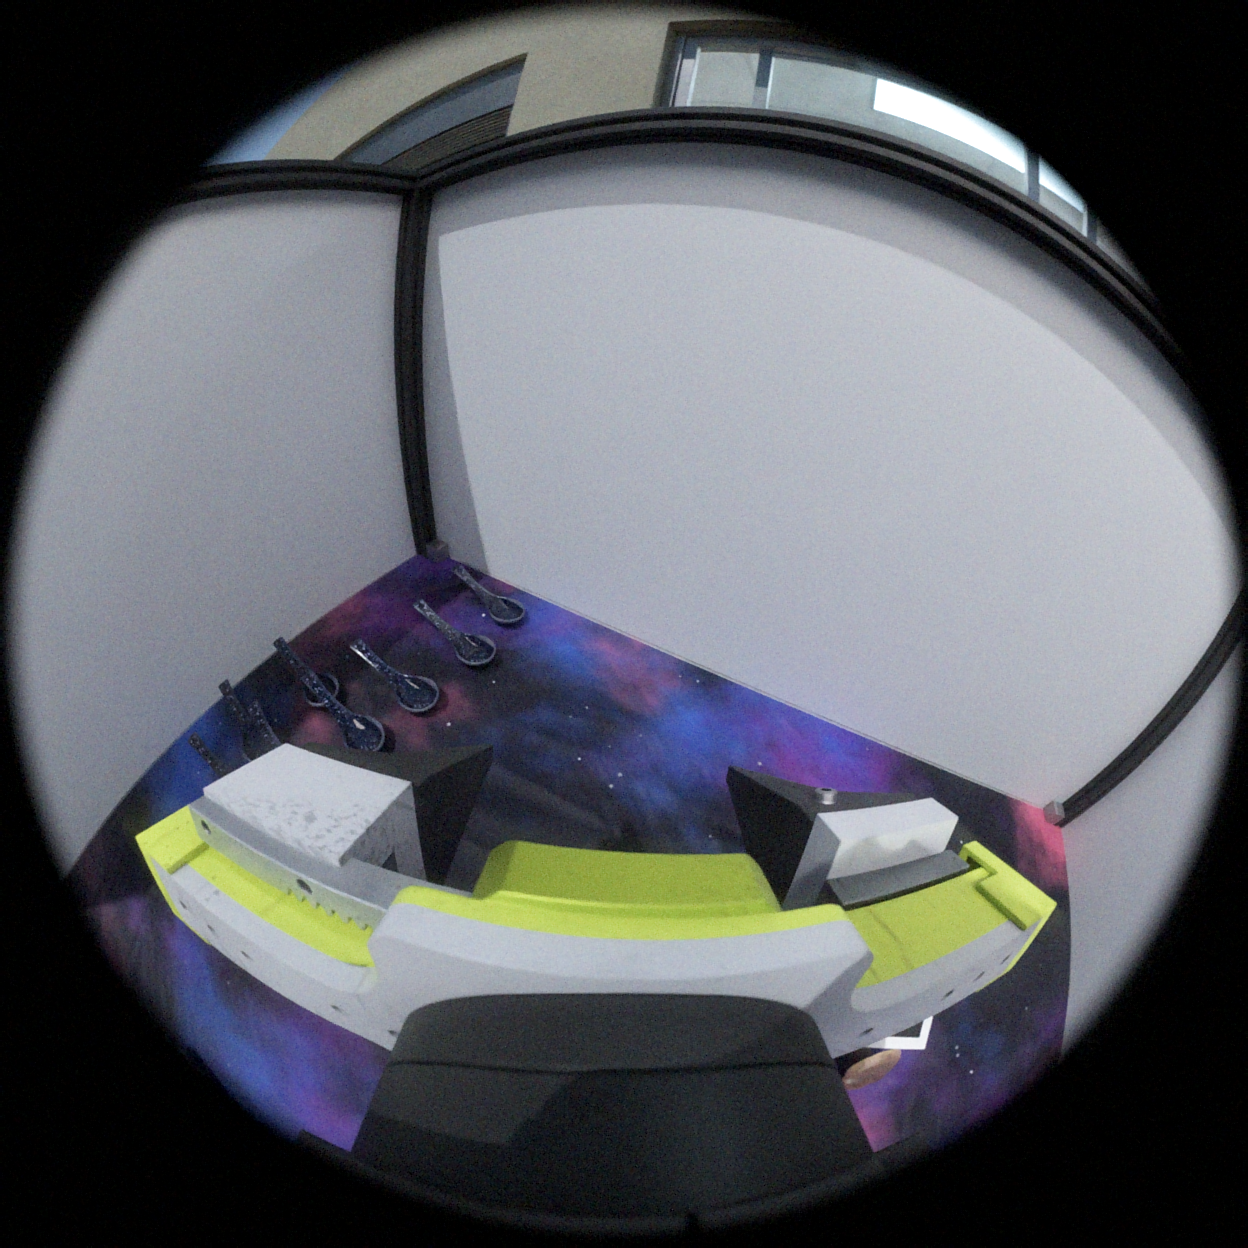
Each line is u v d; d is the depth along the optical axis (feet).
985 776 1.176
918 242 0.460
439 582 1.790
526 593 1.811
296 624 1.360
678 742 1.301
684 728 1.349
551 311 1.019
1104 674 0.676
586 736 1.274
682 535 1.312
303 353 0.883
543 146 0.558
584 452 1.292
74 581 0.315
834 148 0.348
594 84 1.117
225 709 0.996
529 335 1.101
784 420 0.948
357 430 1.294
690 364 0.969
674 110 0.392
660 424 1.120
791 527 1.117
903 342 0.660
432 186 0.748
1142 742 0.560
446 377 1.336
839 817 0.222
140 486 0.503
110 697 0.495
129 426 0.380
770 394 0.923
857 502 0.974
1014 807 1.078
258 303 0.599
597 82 1.094
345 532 1.465
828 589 1.166
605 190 0.689
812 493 1.028
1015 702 0.965
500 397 1.296
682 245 0.748
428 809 0.242
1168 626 0.408
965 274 0.444
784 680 1.447
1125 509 0.444
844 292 0.657
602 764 1.200
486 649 1.474
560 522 1.516
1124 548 0.491
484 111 1.474
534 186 0.725
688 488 1.204
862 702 1.325
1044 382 0.474
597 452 1.271
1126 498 0.428
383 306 1.063
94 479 0.314
